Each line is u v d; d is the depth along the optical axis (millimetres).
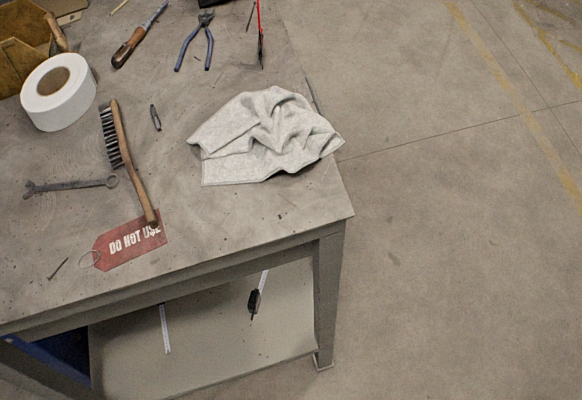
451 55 2204
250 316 1296
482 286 1590
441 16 2370
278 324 1286
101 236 662
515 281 1600
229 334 1268
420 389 1413
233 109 788
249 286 1341
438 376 1433
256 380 1420
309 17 2329
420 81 2098
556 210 1757
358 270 1616
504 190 1799
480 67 2169
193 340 1256
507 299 1566
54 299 610
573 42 2333
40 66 786
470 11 2411
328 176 723
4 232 663
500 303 1558
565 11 2490
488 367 1446
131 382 1189
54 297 611
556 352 1467
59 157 740
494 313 1540
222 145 730
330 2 2402
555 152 1911
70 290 618
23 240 656
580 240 1689
